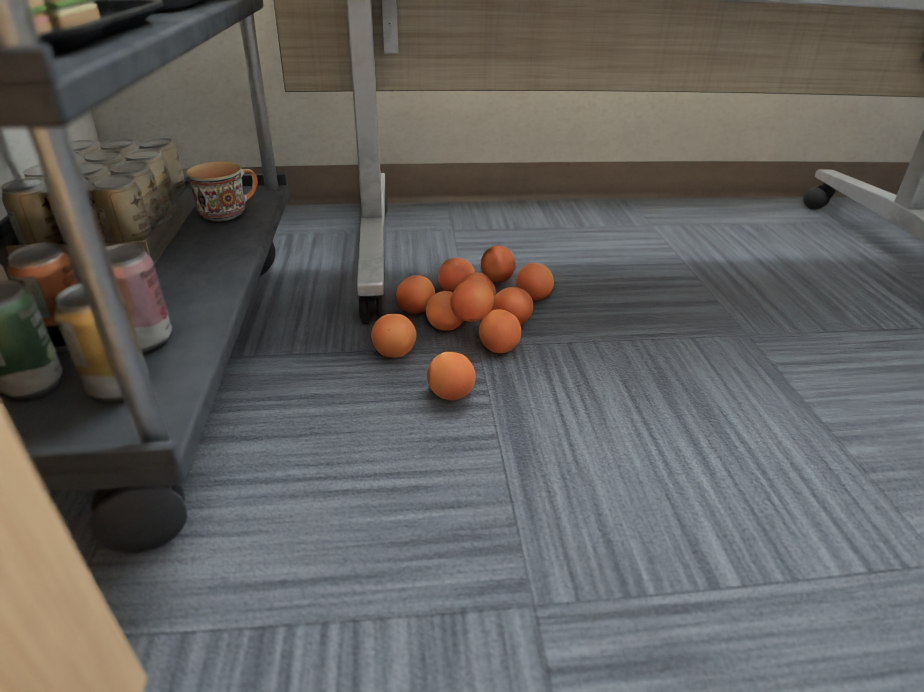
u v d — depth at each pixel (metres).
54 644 0.360
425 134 1.543
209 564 0.693
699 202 1.674
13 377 0.638
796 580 0.689
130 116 1.444
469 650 0.617
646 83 1.202
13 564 0.327
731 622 0.646
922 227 1.293
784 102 1.587
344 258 1.344
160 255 0.964
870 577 0.693
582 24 1.130
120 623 0.630
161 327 0.739
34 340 0.638
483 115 1.531
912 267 1.372
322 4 1.068
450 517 0.758
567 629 0.638
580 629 0.638
